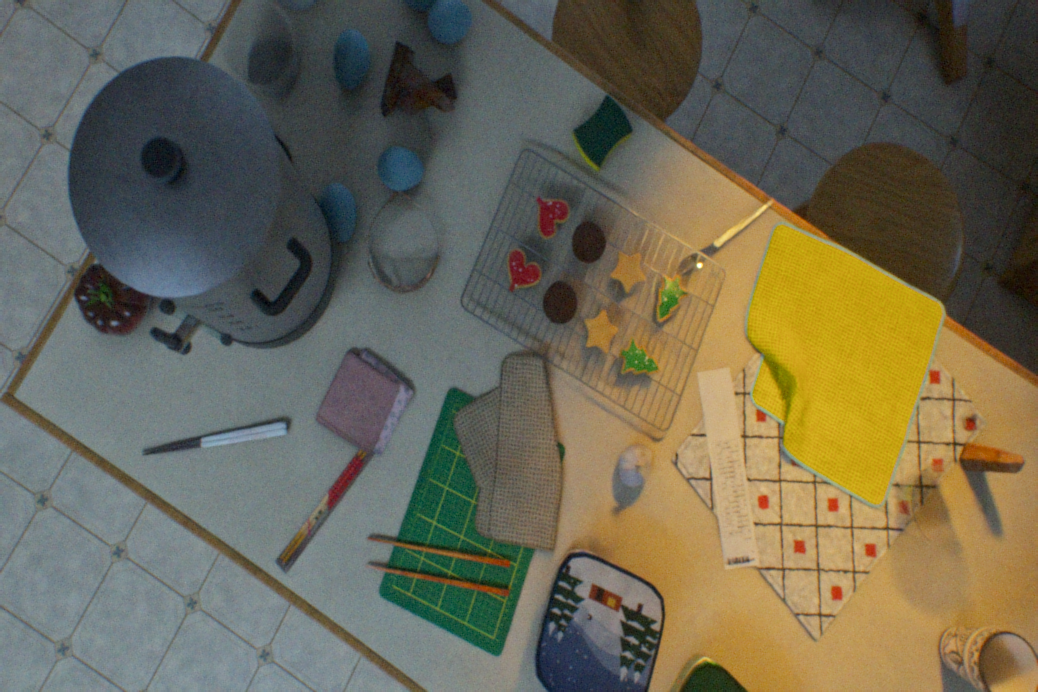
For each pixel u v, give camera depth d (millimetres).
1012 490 1306
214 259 884
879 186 1658
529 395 1277
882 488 1288
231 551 1233
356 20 1341
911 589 1280
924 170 1664
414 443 1266
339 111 1322
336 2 1343
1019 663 1186
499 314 1278
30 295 2167
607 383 1293
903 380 1310
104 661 2073
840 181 1653
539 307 1302
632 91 1655
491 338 1292
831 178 1653
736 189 1341
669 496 1277
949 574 1286
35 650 2069
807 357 1307
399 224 1305
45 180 2204
